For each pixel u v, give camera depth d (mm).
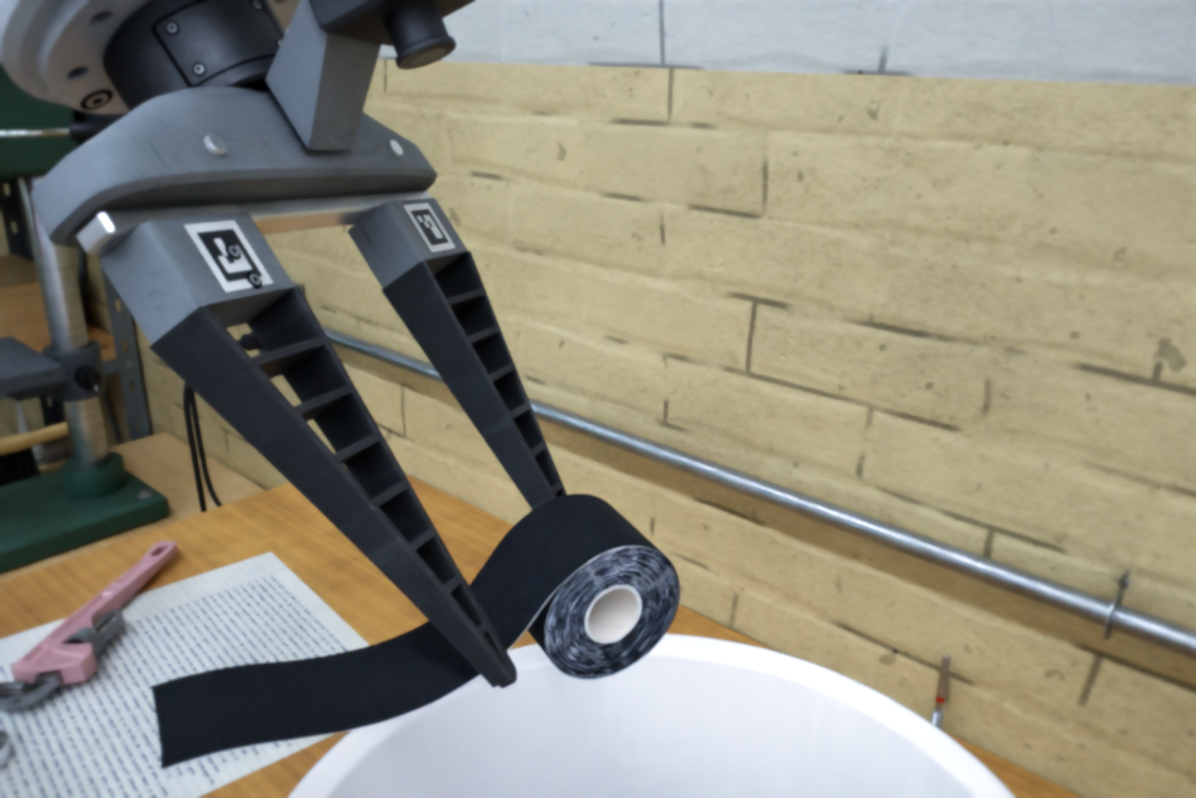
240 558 1044
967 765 376
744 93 774
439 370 319
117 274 220
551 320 995
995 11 631
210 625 925
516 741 445
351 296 1240
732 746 453
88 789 723
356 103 278
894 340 739
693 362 880
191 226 226
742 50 765
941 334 712
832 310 769
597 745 460
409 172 322
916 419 743
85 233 212
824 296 770
